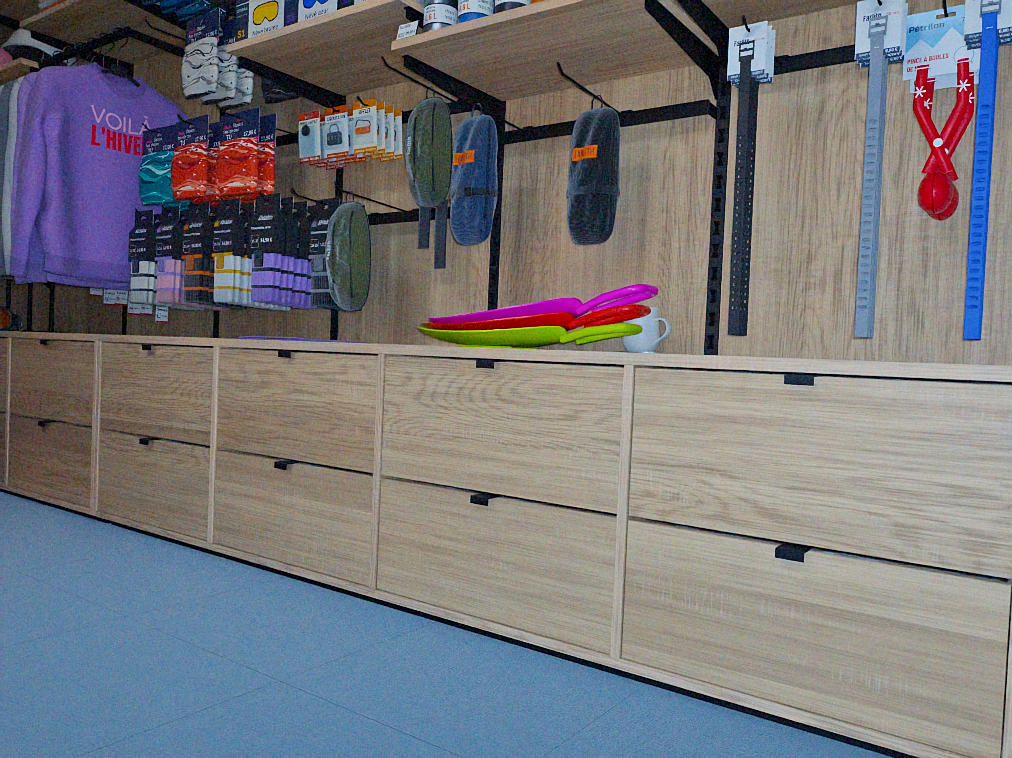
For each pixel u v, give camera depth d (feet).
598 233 5.483
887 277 5.055
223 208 7.332
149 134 8.184
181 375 7.232
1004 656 3.545
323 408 6.131
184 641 5.096
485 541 5.225
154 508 7.488
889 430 3.816
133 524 7.670
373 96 7.696
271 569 6.745
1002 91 4.694
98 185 8.092
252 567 6.871
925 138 4.929
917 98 4.482
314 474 6.191
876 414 3.850
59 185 7.664
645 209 6.029
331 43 6.579
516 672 4.824
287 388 6.377
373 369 5.819
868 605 3.871
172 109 8.699
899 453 3.791
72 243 7.896
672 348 5.903
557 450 4.902
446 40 5.526
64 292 11.226
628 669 4.604
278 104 8.520
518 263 6.708
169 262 7.741
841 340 5.215
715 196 5.705
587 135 5.503
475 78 6.257
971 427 3.618
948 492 3.672
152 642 5.056
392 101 7.551
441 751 3.824
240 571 6.733
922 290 4.940
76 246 7.963
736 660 4.251
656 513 4.519
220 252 7.259
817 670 4.010
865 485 3.879
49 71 7.683
